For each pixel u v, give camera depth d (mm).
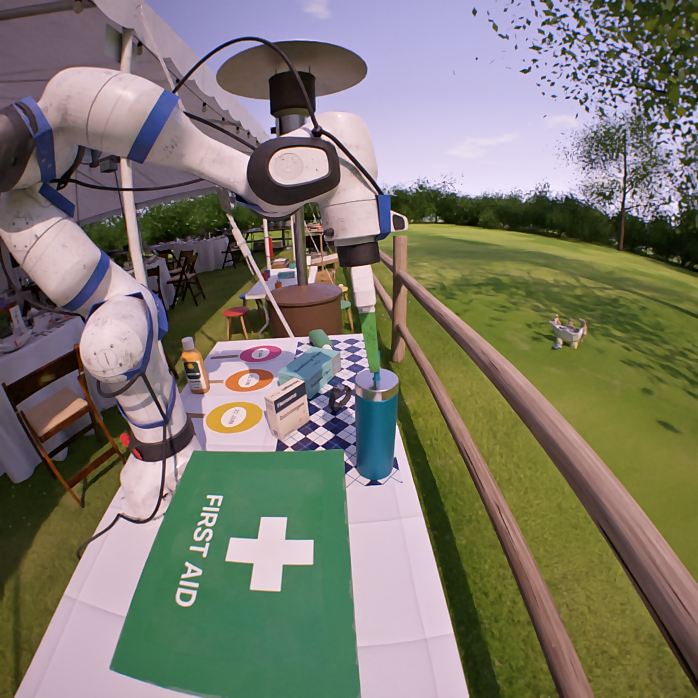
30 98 166
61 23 668
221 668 163
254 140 4397
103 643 220
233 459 424
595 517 402
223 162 385
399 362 2518
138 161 298
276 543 299
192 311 4174
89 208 7977
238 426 712
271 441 669
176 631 188
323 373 864
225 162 387
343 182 353
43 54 925
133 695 169
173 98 264
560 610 690
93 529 1030
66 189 6005
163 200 8847
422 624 301
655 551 264
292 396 667
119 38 691
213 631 196
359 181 357
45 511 1034
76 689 147
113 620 258
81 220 8622
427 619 307
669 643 158
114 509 453
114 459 1496
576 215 18302
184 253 5239
